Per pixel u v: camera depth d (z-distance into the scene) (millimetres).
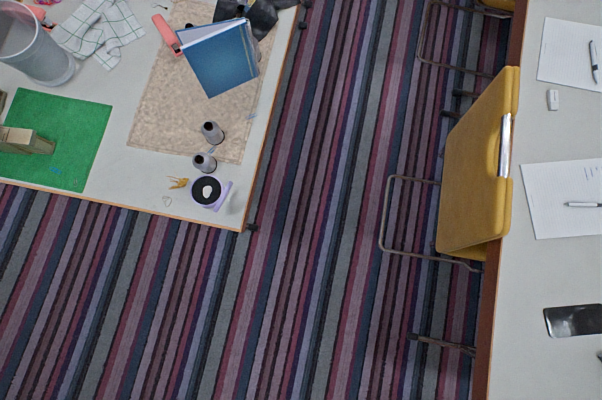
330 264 1539
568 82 919
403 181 1626
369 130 1668
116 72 883
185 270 1511
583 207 855
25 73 811
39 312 1457
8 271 1484
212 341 1459
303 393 1434
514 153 881
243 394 1425
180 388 1420
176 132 853
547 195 857
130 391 1412
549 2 970
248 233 1552
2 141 754
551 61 930
